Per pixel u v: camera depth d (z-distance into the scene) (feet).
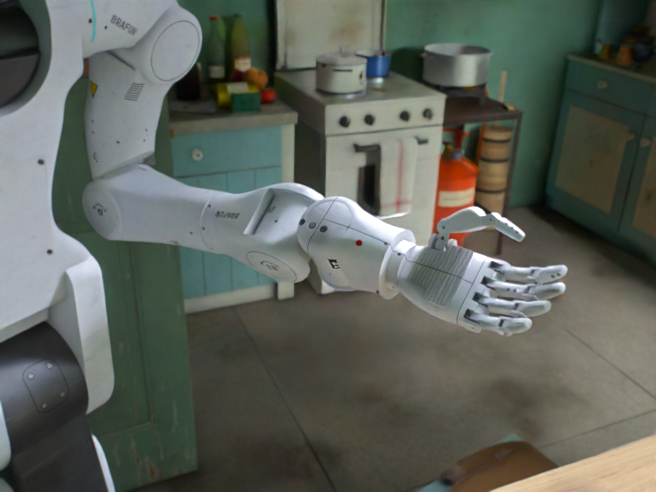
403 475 6.451
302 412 7.220
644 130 10.098
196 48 2.722
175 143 7.717
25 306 2.469
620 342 8.574
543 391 7.648
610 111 10.645
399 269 2.341
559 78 11.611
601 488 2.972
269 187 2.659
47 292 2.530
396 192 8.521
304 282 9.737
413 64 10.385
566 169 11.744
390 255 2.358
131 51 2.551
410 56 10.307
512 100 11.413
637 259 10.677
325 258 2.401
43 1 2.104
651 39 11.154
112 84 2.700
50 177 2.348
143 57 2.531
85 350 2.714
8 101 2.138
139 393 5.789
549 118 11.895
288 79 9.087
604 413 7.336
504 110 9.697
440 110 8.617
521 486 2.970
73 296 2.592
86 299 2.638
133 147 2.937
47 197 2.366
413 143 8.369
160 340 5.631
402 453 6.713
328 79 8.274
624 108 10.398
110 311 5.340
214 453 6.645
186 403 6.014
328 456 6.649
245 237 2.554
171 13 2.528
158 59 2.583
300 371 7.860
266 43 9.346
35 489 2.700
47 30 2.144
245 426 7.002
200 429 6.944
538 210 12.348
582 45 11.509
